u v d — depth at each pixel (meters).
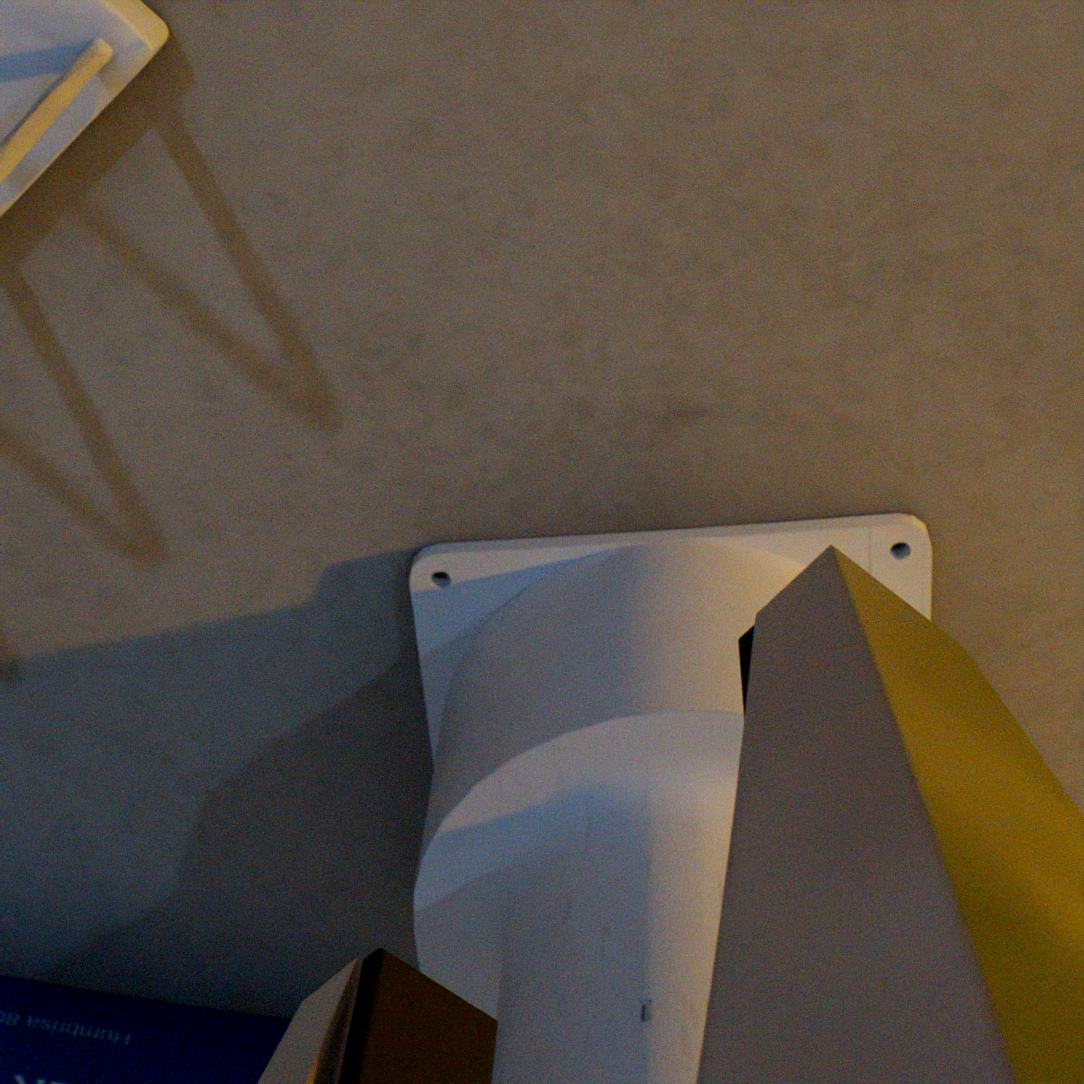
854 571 0.093
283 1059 0.108
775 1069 0.059
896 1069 0.052
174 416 0.460
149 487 0.469
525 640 0.428
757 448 0.430
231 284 0.444
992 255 0.401
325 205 0.431
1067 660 0.433
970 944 0.054
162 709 0.495
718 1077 0.062
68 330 0.457
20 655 0.498
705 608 0.409
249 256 0.440
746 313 0.419
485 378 0.439
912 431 0.420
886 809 0.067
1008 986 0.053
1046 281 0.400
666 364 0.428
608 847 0.373
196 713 0.493
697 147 0.407
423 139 0.420
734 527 0.438
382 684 0.477
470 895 0.404
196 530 0.471
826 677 0.082
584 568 0.441
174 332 0.451
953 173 0.396
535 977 0.353
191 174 0.435
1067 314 0.402
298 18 0.416
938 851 0.061
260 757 0.494
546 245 0.423
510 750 0.391
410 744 0.483
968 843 0.064
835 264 0.410
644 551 0.437
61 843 0.522
